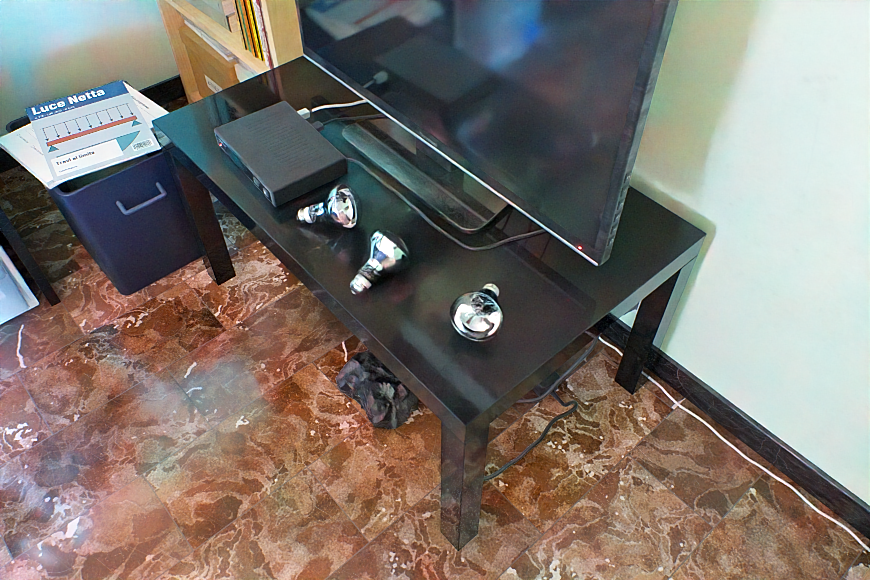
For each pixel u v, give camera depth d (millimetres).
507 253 1151
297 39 1510
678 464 1398
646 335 1361
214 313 1646
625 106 864
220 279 1691
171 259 1695
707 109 1106
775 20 955
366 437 1436
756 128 1059
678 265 1176
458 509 1154
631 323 1524
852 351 1132
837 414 1221
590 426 1453
